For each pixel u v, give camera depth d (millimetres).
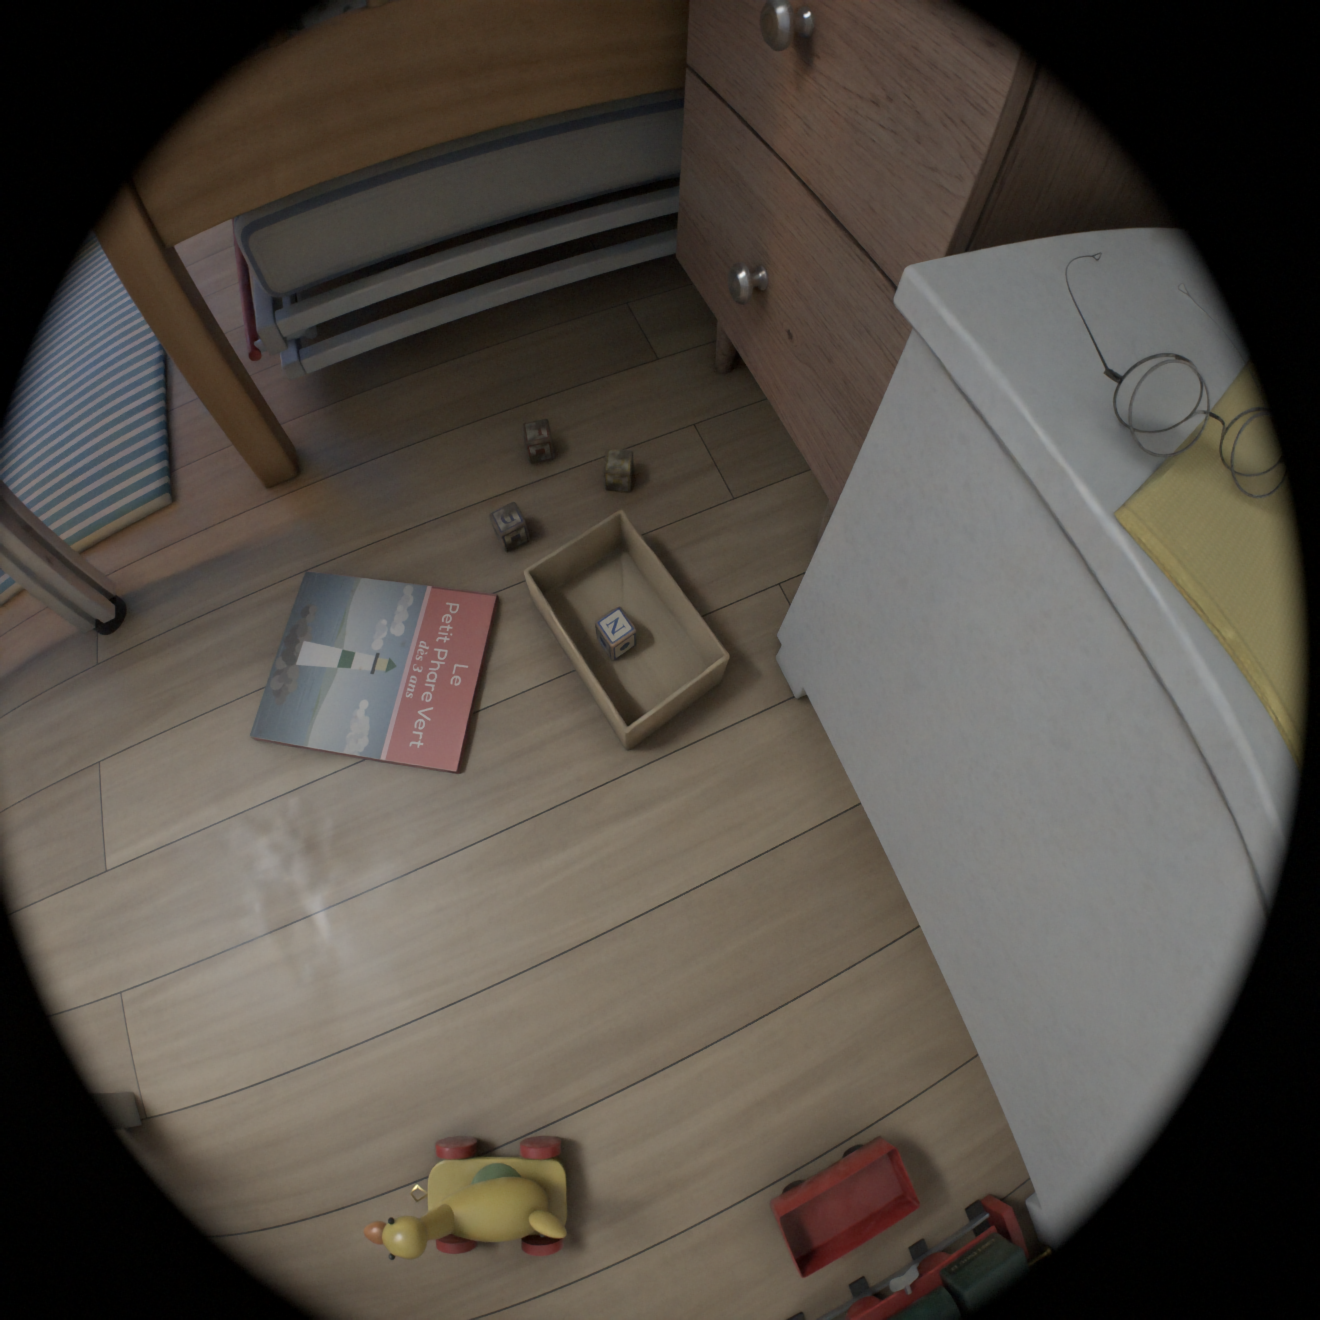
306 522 718
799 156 420
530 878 567
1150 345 257
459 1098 496
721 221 563
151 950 532
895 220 359
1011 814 344
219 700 631
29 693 631
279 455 705
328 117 456
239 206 480
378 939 544
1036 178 301
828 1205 441
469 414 781
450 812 589
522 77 497
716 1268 446
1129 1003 282
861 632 449
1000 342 251
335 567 693
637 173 724
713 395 794
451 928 549
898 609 394
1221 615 197
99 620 645
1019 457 247
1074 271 275
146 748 609
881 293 398
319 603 663
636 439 765
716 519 720
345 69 429
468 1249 427
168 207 445
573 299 866
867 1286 433
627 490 729
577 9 463
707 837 582
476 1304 432
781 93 408
